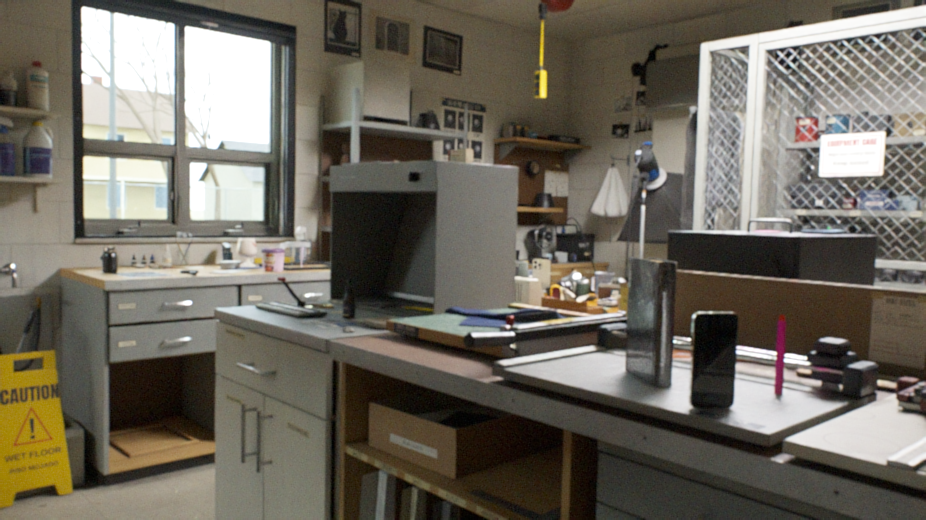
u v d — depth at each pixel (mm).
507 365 1386
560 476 1615
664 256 5209
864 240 2035
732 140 4001
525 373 1344
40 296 3524
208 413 3744
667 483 1164
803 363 1292
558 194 5940
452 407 1985
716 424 1058
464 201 2152
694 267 1980
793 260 1783
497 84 5444
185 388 3960
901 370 1529
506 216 2271
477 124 5329
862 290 1581
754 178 3577
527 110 5673
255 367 2106
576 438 1275
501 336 1485
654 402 1158
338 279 2529
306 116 4413
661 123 5205
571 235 5610
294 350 1938
